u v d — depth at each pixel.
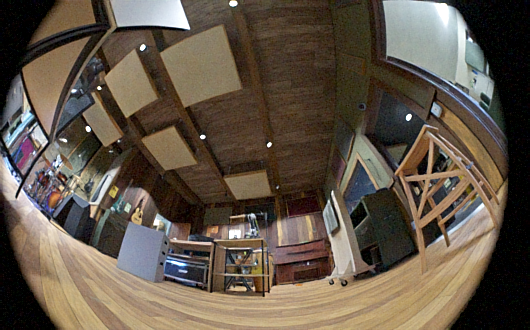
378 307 0.224
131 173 3.424
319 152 4.030
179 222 5.227
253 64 2.233
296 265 3.154
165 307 0.415
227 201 5.952
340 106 2.722
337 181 3.597
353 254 1.119
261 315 0.525
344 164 3.026
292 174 4.723
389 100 1.965
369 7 0.665
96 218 1.959
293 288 1.956
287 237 4.419
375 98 1.555
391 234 1.086
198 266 1.773
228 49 1.817
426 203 1.053
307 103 2.981
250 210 5.420
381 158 1.660
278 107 3.083
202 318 0.400
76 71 0.207
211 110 3.114
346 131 2.642
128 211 3.037
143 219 3.519
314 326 0.282
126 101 2.224
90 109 2.029
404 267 0.553
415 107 0.810
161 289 0.844
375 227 1.234
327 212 1.931
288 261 3.334
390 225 1.161
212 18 1.686
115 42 1.489
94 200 2.282
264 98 2.724
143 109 2.909
